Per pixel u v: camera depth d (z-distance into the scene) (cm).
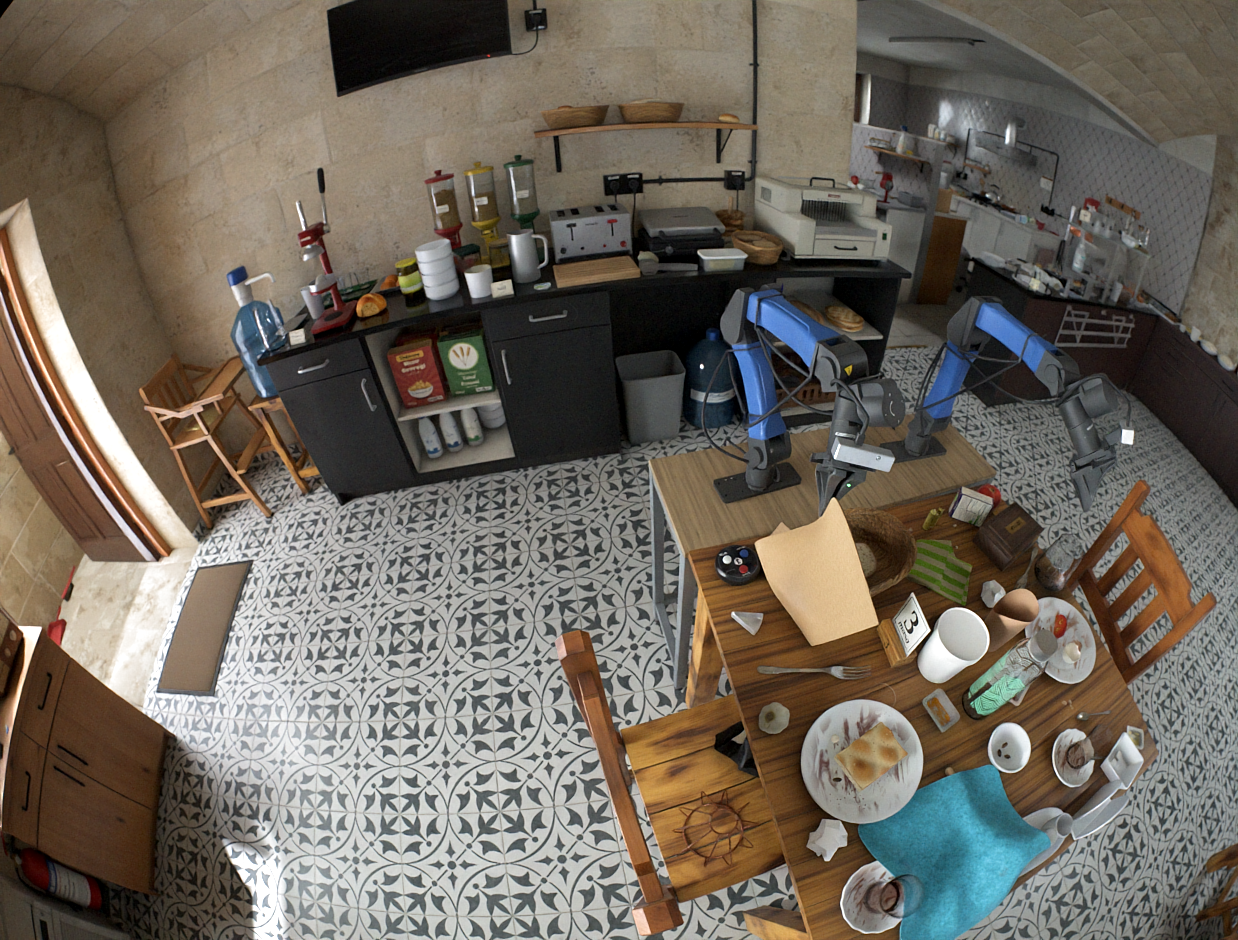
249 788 109.6
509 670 151.6
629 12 133.9
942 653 61.3
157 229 134.4
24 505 128.0
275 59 107.8
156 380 155.4
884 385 63.0
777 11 136.7
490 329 169.1
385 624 164.3
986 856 41.5
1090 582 90.2
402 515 206.2
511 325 169.9
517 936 88.1
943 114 416.1
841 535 71.7
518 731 135.8
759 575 86.2
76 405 119.4
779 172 193.9
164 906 61.2
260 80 111.7
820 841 49.1
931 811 51.1
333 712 136.4
